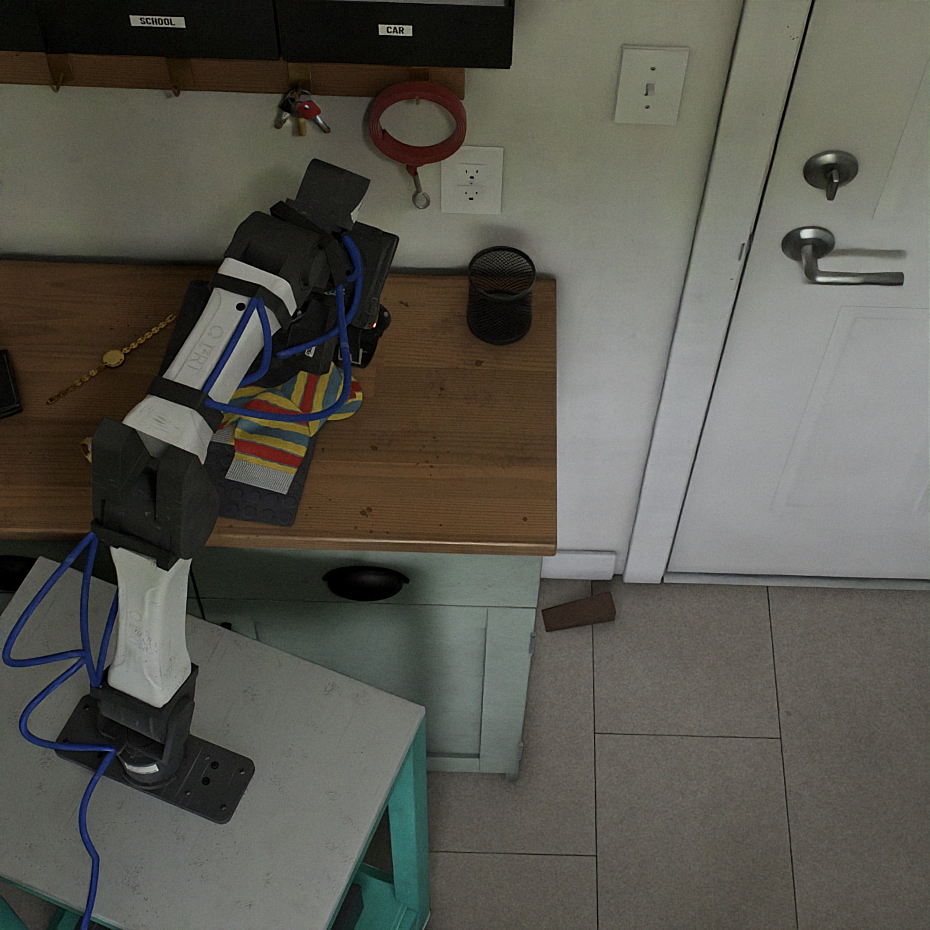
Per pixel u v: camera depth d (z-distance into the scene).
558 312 2.083
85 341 1.914
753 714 2.571
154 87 1.723
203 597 1.926
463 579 1.869
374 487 1.809
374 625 1.997
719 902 2.392
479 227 1.939
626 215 1.915
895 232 1.937
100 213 1.928
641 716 2.562
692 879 2.411
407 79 1.707
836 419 2.289
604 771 2.506
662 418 2.264
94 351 1.906
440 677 2.131
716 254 1.950
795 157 1.827
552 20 1.654
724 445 2.357
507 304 1.967
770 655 2.633
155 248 1.983
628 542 2.613
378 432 1.853
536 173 1.854
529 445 1.850
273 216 1.408
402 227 1.941
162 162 1.848
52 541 1.782
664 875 2.413
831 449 2.355
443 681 2.142
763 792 2.495
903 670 2.626
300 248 1.373
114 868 1.533
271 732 1.620
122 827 1.557
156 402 1.307
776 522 2.552
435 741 2.327
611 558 2.635
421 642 2.038
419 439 1.849
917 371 2.180
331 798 1.582
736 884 2.409
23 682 1.642
